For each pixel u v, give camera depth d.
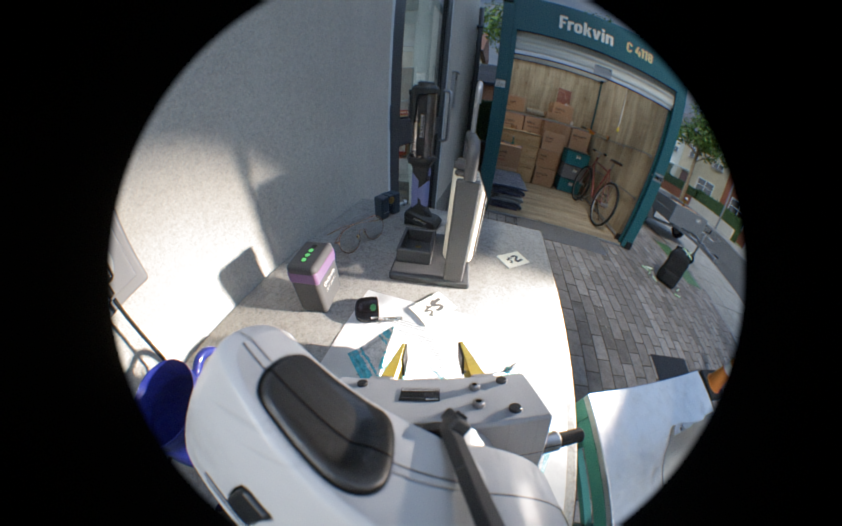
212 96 0.185
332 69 0.392
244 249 0.343
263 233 0.380
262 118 0.290
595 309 1.492
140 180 0.132
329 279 0.347
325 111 0.434
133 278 0.132
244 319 0.320
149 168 0.140
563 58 1.418
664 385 0.277
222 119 0.220
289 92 0.318
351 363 0.289
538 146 3.441
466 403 0.097
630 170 2.280
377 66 0.547
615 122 2.576
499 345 0.327
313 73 0.349
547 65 3.041
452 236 0.350
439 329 0.345
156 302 0.187
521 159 3.679
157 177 0.156
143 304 0.165
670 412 0.232
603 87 2.804
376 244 0.516
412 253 0.429
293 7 0.206
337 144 0.522
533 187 3.698
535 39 1.383
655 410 0.244
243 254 0.343
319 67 0.354
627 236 2.236
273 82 0.274
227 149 0.251
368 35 0.439
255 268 0.378
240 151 0.276
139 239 0.151
